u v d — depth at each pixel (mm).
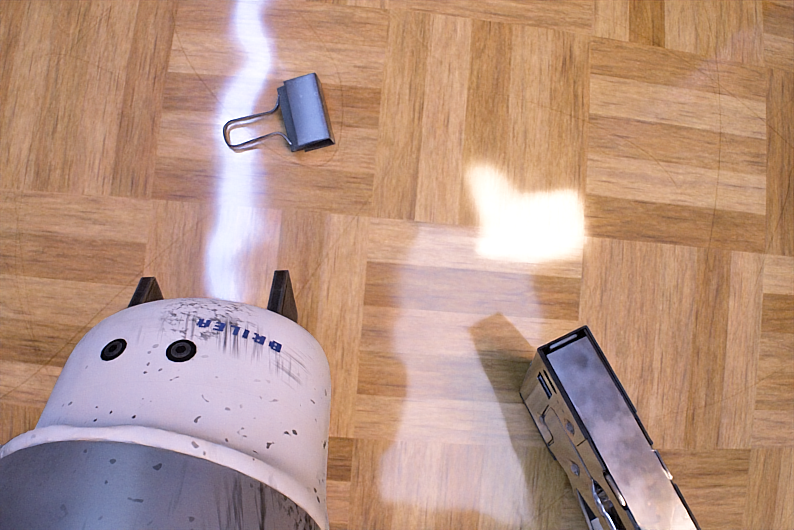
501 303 296
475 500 290
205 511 96
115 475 94
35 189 276
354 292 289
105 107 282
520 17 304
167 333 137
